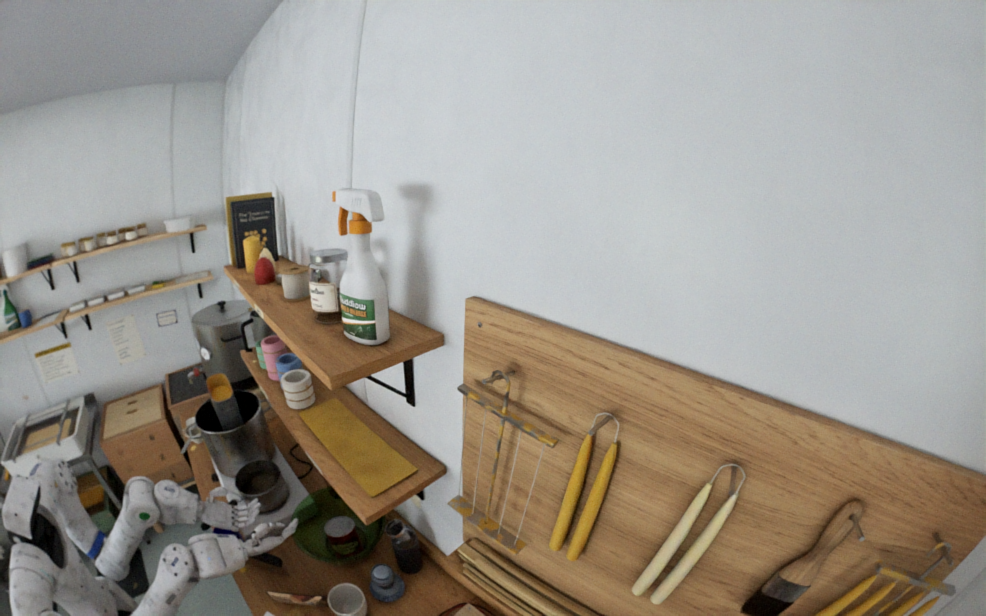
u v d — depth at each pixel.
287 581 0.691
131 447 1.131
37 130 0.545
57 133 0.670
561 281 0.402
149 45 0.670
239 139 1.229
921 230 0.153
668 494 0.353
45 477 0.270
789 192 0.229
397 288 0.614
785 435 0.257
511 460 0.508
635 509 0.387
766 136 0.227
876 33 0.120
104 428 1.070
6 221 0.528
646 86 0.280
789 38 0.178
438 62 0.426
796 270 0.242
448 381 0.587
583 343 0.381
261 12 0.786
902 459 0.174
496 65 0.373
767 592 0.259
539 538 0.520
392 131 0.523
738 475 0.295
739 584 0.305
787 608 0.240
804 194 0.221
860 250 0.198
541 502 0.492
